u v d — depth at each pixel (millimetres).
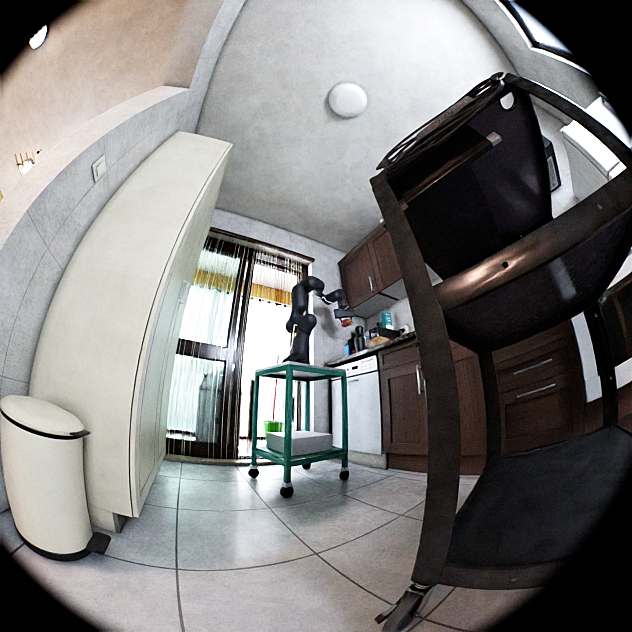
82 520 143
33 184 208
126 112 452
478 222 451
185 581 160
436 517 164
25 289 261
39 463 123
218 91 1009
